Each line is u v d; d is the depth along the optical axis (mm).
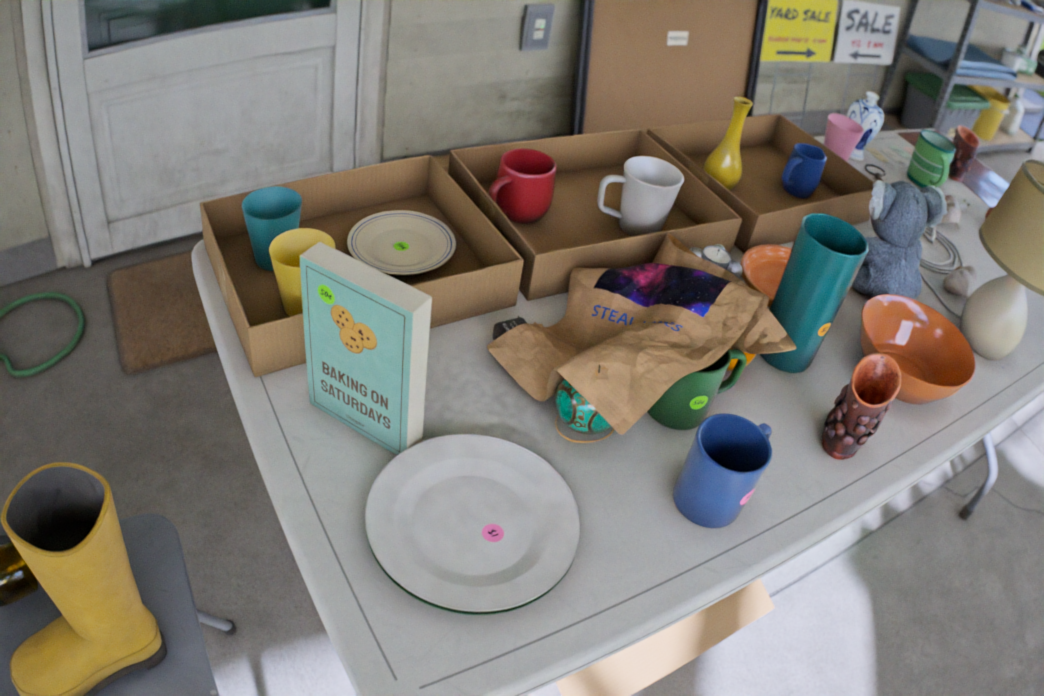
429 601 698
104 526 669
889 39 3161
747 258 1158
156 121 1924
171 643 908
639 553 785
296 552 738
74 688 777
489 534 764
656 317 929
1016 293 1046
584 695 1169
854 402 839
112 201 2007
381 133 2379
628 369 839
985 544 1778
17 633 856
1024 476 1978
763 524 830
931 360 1055
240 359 902
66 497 725
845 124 1499
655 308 933
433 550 742
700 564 783
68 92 1706
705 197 1198
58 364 1801
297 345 887
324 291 738
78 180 1891
